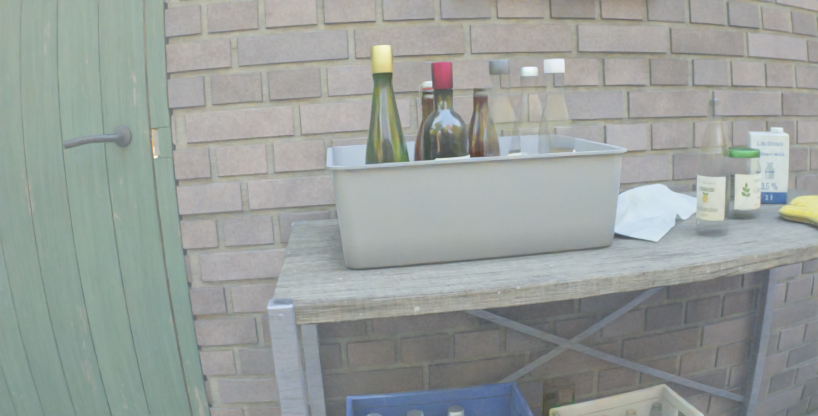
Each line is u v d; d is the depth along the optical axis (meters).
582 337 1.449
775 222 1.049
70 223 1.280
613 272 0.843
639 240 1.004
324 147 1.330
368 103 1.322
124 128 1.257
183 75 1.267
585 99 1.381
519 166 0.918
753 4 1.402
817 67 1.458
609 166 0.937
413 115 1.344
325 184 1.339
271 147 1.317
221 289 1.346
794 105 1.458
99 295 1.316
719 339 1.538
